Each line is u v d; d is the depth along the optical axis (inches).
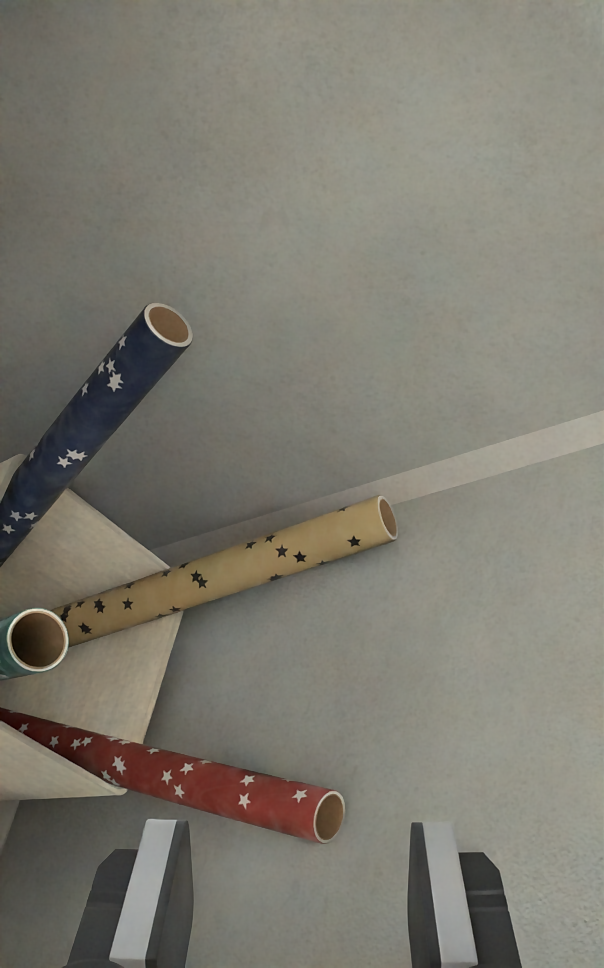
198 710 42.22
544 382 35.08
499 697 33.11
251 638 42.87
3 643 26.24
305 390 37.85
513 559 36.33
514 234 30.43
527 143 27.86
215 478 43.30
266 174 30.49
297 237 32.21
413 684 35.78
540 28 25.06
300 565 40.44
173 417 40.62
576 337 33.16
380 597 39.48
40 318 37.52
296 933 32.35
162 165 30.94
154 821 6.68
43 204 33.07
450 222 30.57
